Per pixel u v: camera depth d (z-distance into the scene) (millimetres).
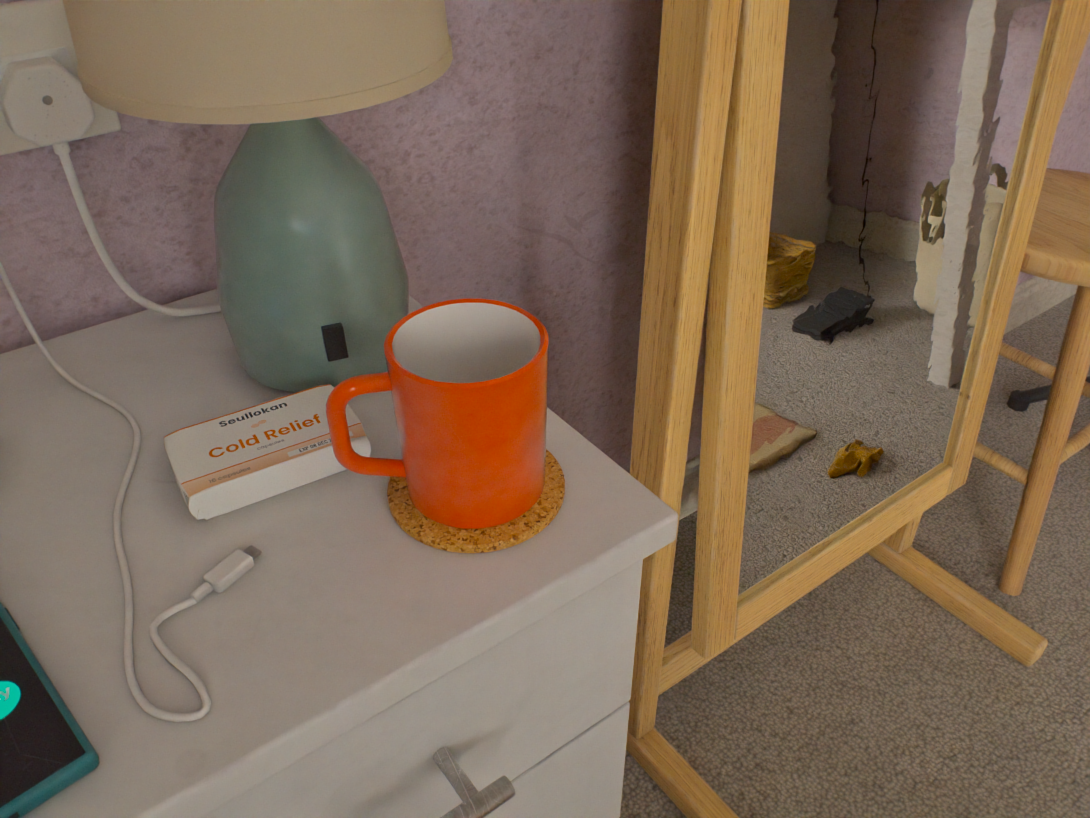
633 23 832
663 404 710
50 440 543
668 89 578
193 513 481
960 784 981
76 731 373
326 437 511
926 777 988
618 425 1130
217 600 443
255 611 437
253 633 426
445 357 491
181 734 383
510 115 800
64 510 494
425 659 416
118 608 439
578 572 459
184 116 424
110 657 415
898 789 977
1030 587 1207
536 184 857
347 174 528
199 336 636
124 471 520
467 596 444
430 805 507
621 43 835
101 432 549
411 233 799
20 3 538
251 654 417
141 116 431
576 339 1002
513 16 753
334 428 448
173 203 659
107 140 611
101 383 590
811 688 1080
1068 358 1062
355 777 449
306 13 408
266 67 414
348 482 512
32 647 420
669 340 674
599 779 631
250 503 496
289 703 395
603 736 600
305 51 416
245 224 515
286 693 400
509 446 443
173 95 420
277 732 384
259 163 511
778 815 954
